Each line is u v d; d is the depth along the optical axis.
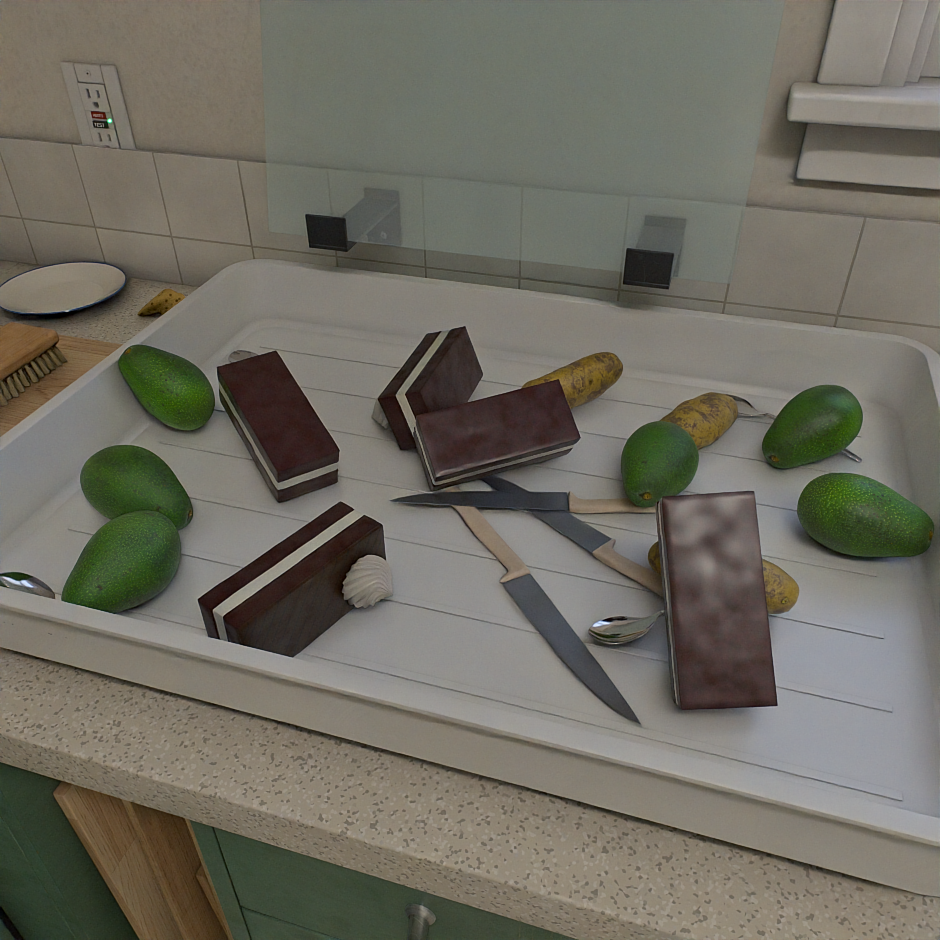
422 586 0.586
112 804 0.765
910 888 0.412
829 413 0.662
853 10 0.685
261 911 0.629
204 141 0.938
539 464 0.698
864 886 0.443
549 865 0.453
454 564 0.604
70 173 1.006
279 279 0.880
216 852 0.597
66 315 0.986
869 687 0.514
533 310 0.814
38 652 0.533
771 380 0.779
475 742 0.445
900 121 0.691
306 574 0.521
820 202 0.786
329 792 0.489
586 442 0.725
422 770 0.500
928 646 0.539
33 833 0.693
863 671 0.524
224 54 0.874
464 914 0.535
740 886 0.444
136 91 0.928
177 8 0.861
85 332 0.952
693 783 0.409
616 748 0.404
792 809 0.398
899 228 0.771
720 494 0.479
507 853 0.459
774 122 0.759
